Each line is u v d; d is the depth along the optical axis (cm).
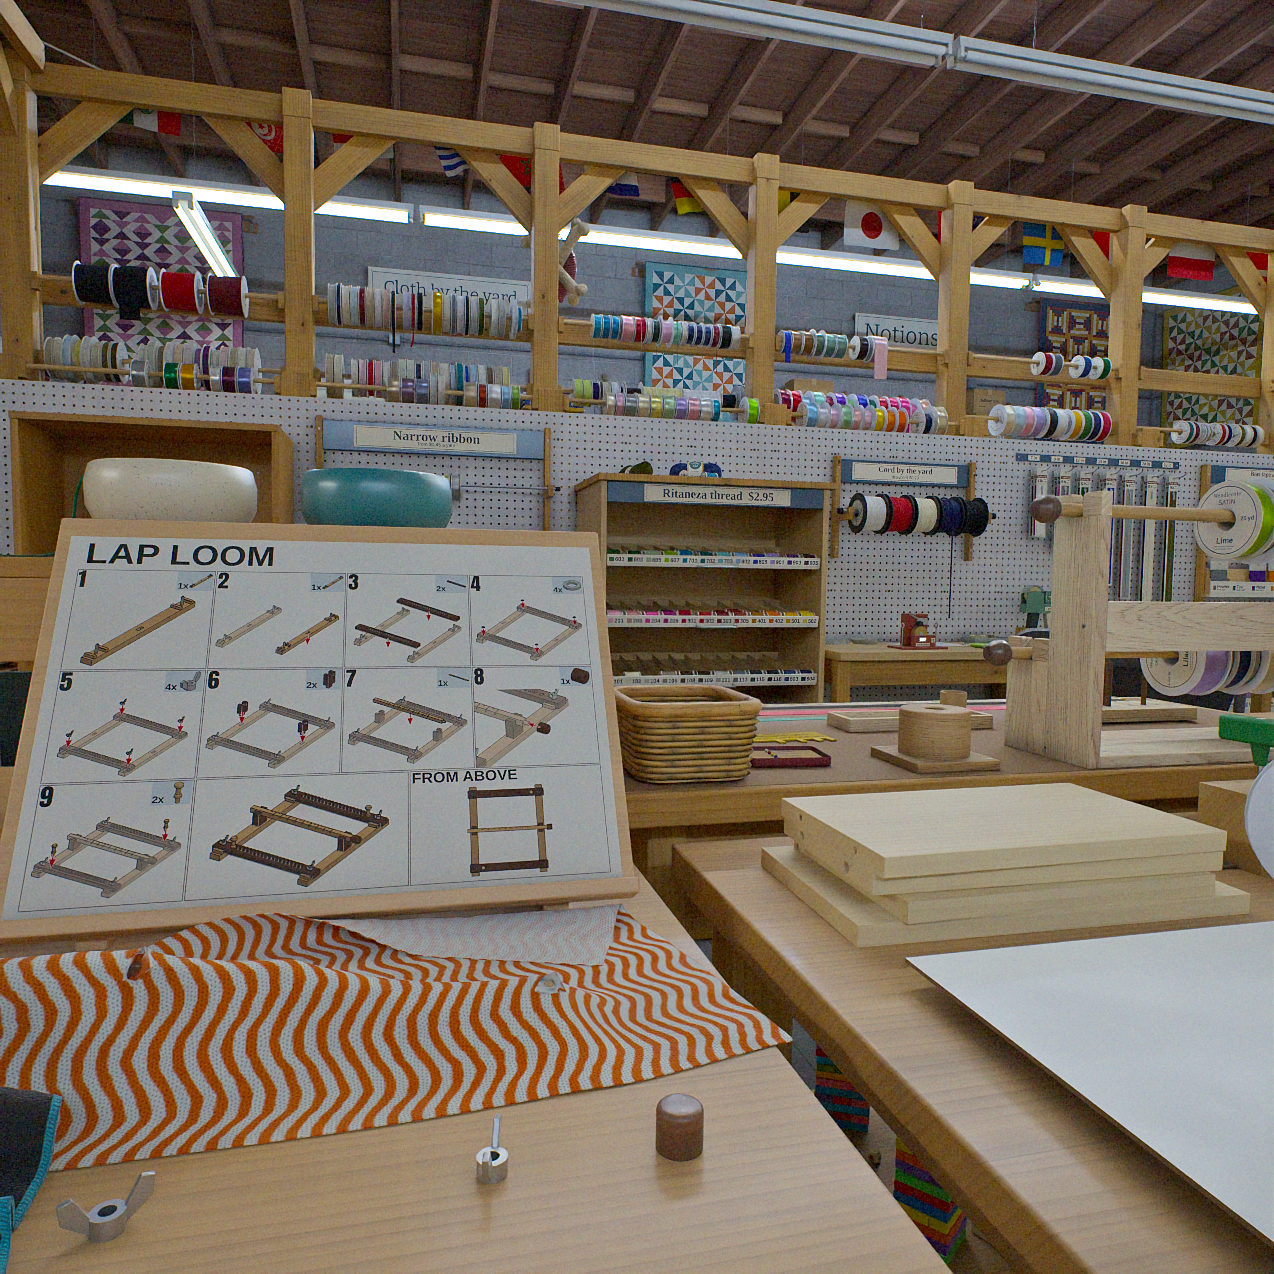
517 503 295.1
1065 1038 48.5
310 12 608.6
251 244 812.2
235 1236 35.5
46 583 78.0
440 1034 47.8
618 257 894.3
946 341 366.9
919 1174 121.0
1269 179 786.6
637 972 59.5
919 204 363.9
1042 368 374.4
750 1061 49.0
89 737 65.9
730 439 311.5
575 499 299.7
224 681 69.9
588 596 80.5
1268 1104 42.6
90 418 234.2
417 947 62.2
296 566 75.5
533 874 68.7
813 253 700.7
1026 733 119.0
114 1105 42.8
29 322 285.8
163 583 72.3
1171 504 353.5
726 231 349.6
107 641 69.3
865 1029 52.6
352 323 309.6
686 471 277.9
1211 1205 38.1
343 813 67.5
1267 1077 45.0
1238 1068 45.8
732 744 96.8
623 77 680.7
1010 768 107.9
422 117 315.2
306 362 306.6
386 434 282.1
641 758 96.1
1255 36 594.8
